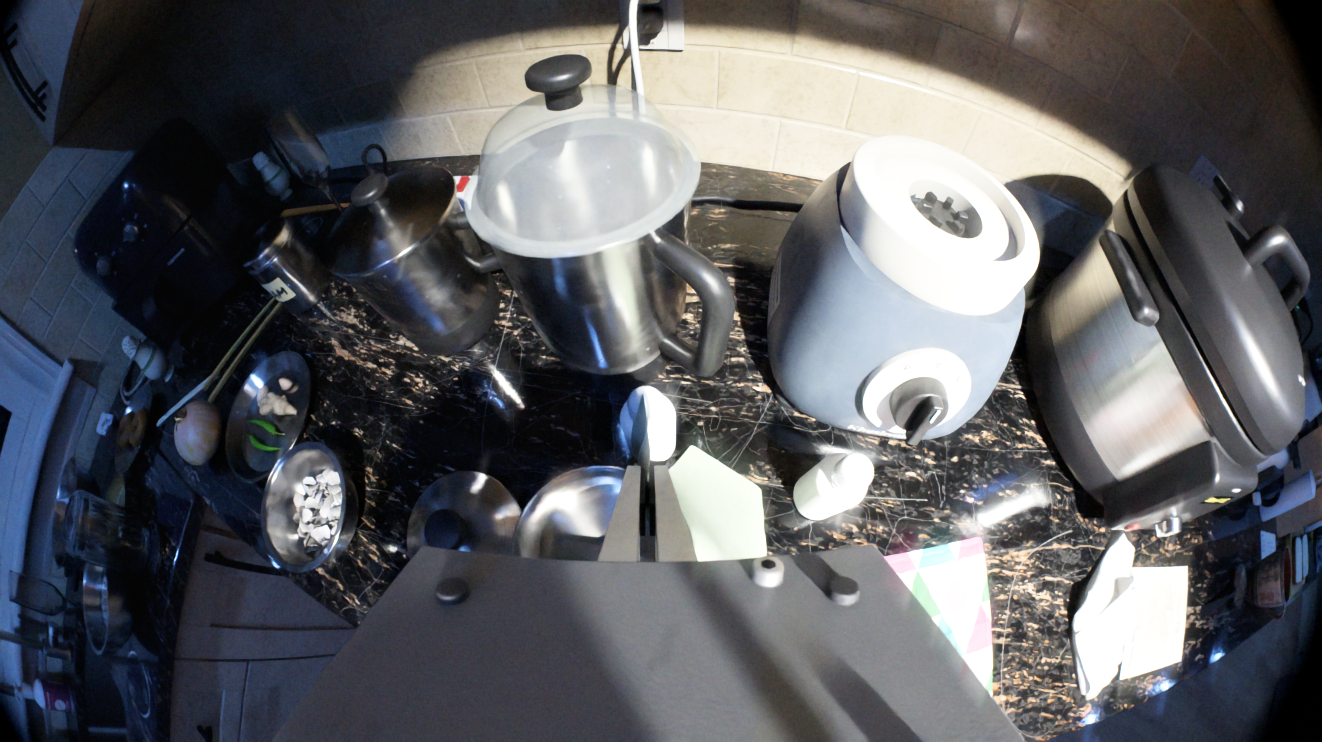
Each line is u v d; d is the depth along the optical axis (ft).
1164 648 0.453
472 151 1.869
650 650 0.171
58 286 0.818
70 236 0.848
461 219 1.012
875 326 0.752
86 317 1.102
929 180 0.774
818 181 1.588
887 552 0.896
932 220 0.741
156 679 0.610
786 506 0.988
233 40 1.146
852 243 0.774
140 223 0.933
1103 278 0.702
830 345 0.844
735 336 1.242
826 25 1.019
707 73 1.310
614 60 1.336
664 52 1.270
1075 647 0.610
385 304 0.999
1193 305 0.375
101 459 1.160
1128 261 0.560
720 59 1.246
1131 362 0.599
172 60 1.121
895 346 0.752
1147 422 0.557
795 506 0.985
